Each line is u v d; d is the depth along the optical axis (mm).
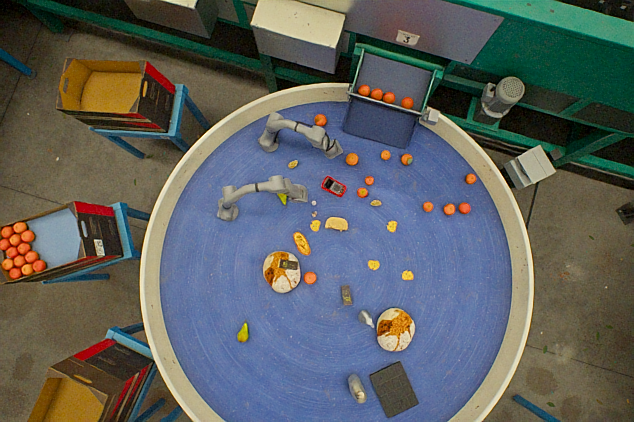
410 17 1890
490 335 2331
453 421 2247
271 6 2008
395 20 1942
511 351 2245
